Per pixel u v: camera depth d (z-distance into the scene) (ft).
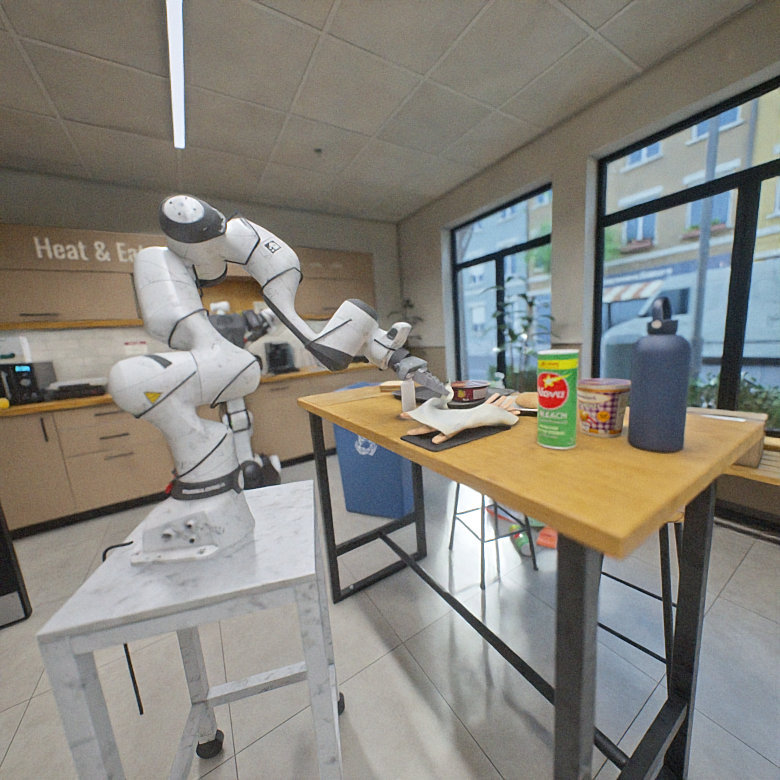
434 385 2.552
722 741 2.921
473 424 2.240
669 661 2.937
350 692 3.559
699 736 2.968
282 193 10.002
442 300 11.786
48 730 3.412
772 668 3.483
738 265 5.815
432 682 3.598
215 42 4.929
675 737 2.630
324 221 11.767
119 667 4.046
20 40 4.675
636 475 1.542
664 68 5.909
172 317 2.010
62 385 7.358
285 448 9.934
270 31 4.821
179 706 3.548
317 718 1.935
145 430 8.033
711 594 4.454
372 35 5.007
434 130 7.463
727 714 3.114
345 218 12.174
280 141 7.442
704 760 2.806
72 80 5.407
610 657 3.722
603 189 7.426
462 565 5.363
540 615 4.329
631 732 3.033
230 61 5.274
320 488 4.457
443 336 12.028
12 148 6.990
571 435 1.925
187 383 1.911
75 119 6.287
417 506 5.447
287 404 9.829
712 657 3.639
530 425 2.445
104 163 7.776
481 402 3.138
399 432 2.518
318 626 1.849
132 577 1.862
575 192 7.482
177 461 2.015
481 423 2.275
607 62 5.874
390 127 7.239
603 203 7.485
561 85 6.355
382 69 5.656
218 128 6.848
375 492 6.890
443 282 11.651
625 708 3.224
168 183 8.910
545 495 1.423
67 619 1.594
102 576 1.889
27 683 3.931
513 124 7.462
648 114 6.192
